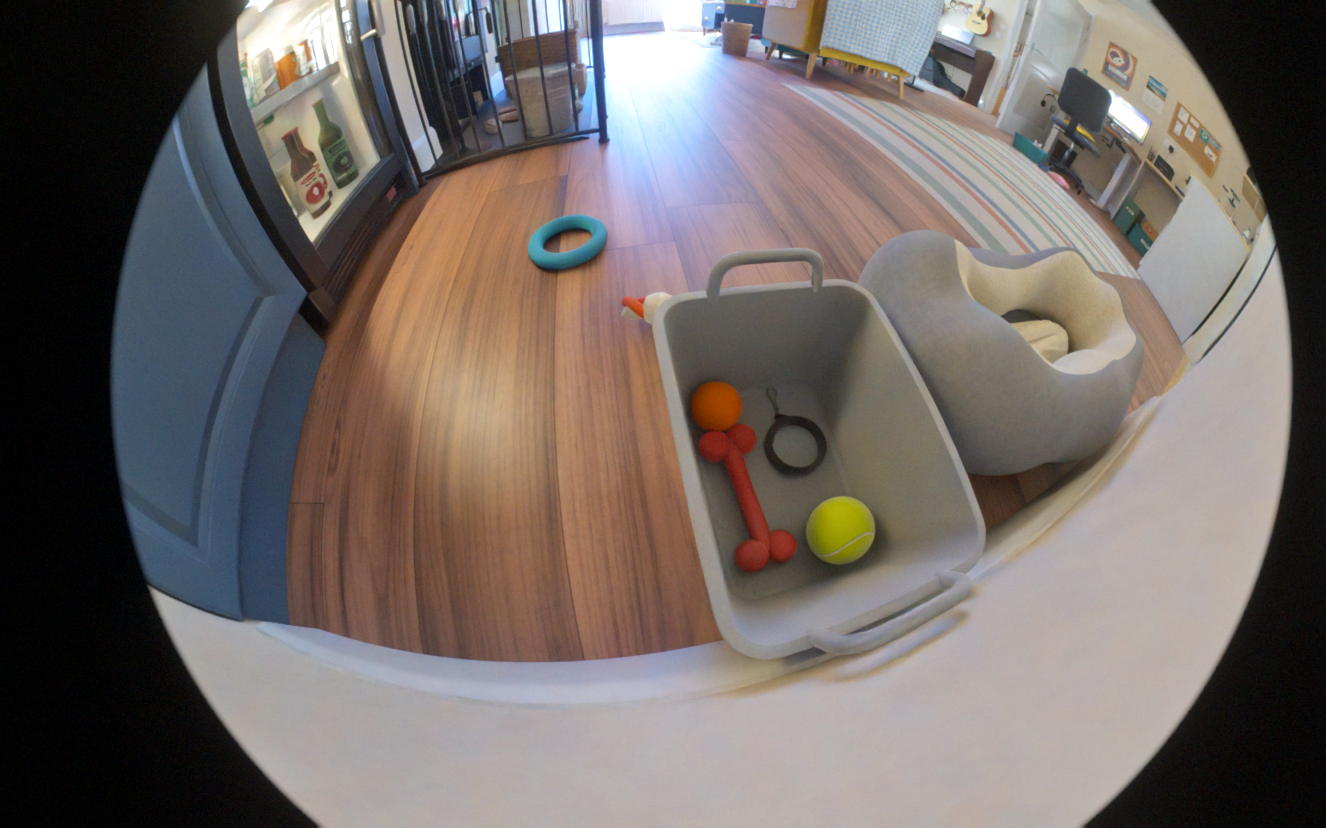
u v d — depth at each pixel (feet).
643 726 0.428
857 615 0.582
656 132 2.788
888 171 2.715
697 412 1.191
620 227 1.937
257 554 0.586
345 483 1.052
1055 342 1.402
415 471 1.136
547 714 0.483
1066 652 0.178
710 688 0.571
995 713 0.168
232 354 0.578
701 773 0.254
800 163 2.562
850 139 3.088
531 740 0.346
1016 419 0.819
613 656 0.886
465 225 1.981
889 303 1.094
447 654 0.795
